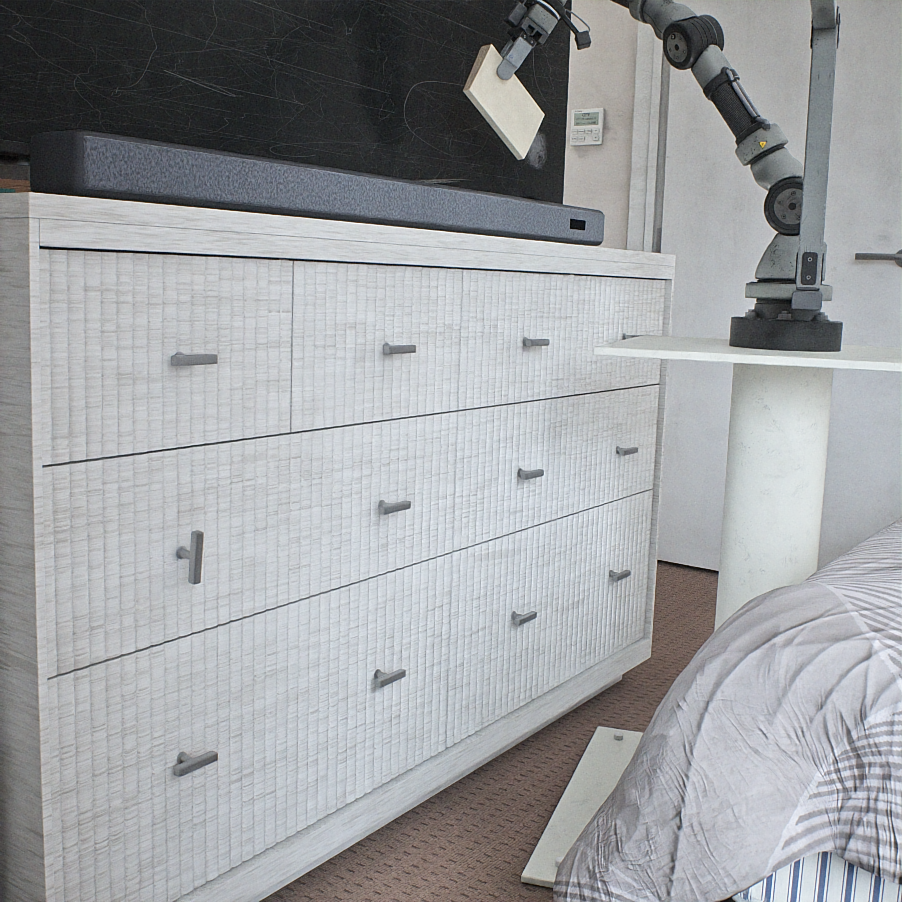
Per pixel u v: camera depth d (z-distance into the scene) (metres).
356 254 1.525
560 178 2.423
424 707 1.811
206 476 1.359
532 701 2.116
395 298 1.633
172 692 1.348
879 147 3.131
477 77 1.895
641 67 3.576
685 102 3.460
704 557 3.572
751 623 1.031
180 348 1.301
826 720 0.941
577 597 2.224
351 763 1.663
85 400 1.200
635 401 2.349
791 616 1.012
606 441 2.255
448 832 1.820
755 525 1.729
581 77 3.774
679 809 0.968
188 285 1.299
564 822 1.837
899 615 0.989
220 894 1.436
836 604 1.018
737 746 0.963
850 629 0.964
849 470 3.272
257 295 1.398
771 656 0.974
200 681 1.385
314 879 1.660
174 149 1.261
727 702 0.977
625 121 3.701
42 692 1.174
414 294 1.668
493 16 2.142
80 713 1.235
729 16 3.349
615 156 3.734
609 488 2.291
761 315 1.724
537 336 1.983
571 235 2.043
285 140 1.712
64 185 1.173
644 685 2.532
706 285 3.479
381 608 1.684
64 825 1.233
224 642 1.413
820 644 0.957
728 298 3.441
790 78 3.260
